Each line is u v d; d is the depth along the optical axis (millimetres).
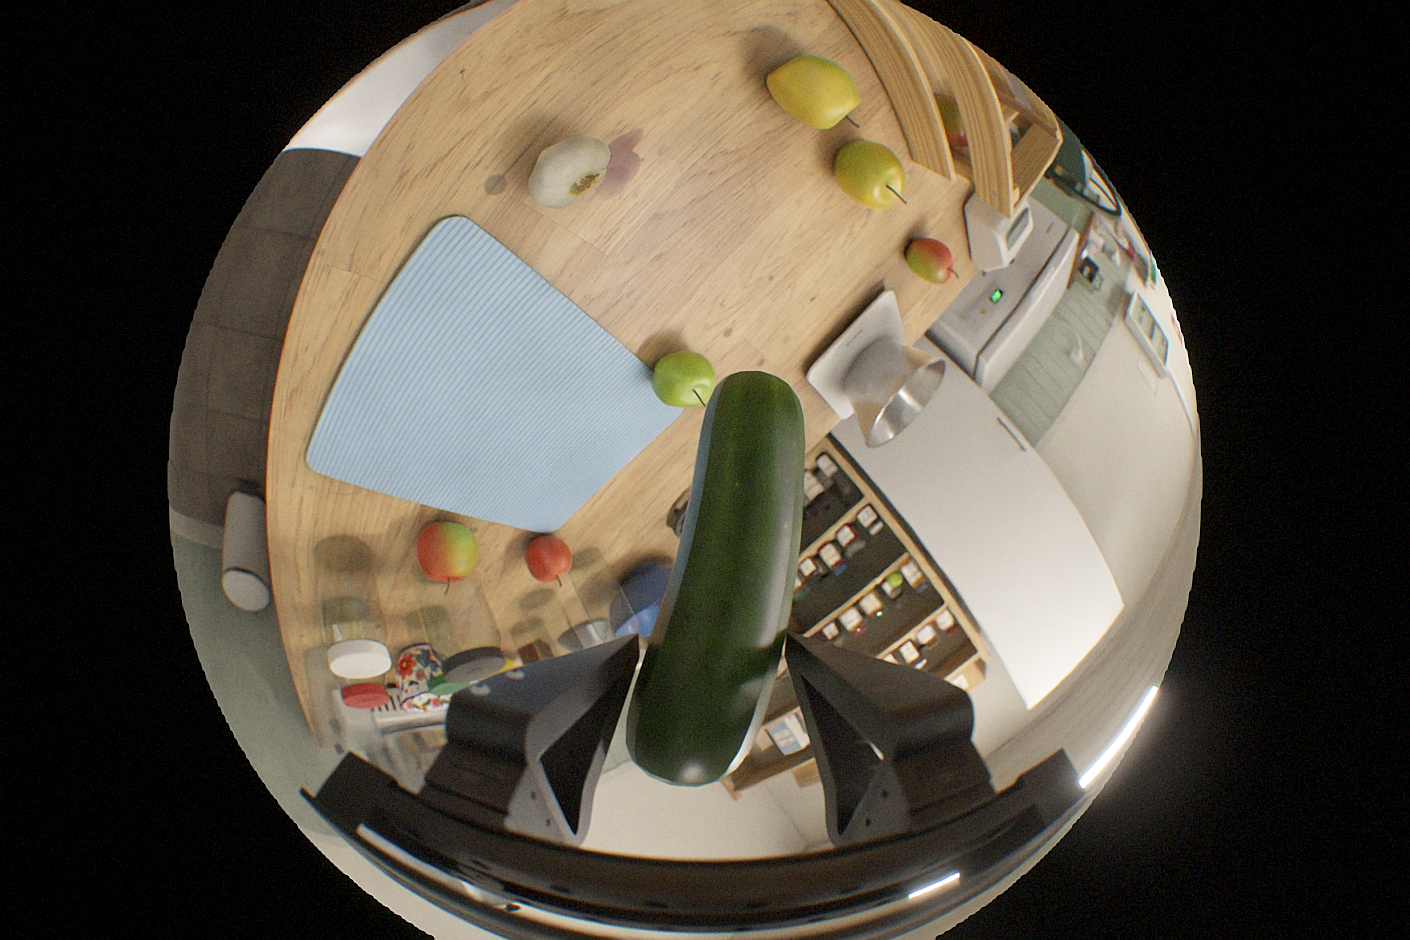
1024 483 1120
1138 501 987
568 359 305
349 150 156
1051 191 952
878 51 145
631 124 181
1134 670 588
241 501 712
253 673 562
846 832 64
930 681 69
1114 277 994
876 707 64
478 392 278
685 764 100
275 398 164
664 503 582
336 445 223
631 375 356
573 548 542
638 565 706
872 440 575
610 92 156
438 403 262
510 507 399
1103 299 1104
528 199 193
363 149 168
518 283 232
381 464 264
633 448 439
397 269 176
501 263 214
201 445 481
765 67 169
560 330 280
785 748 1688
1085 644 837
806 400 575
